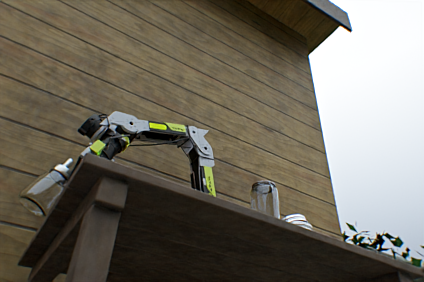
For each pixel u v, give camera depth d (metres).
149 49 1.481
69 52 1.252
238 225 0.618
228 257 0.740
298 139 1.729
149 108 1.319
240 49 1.855
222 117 1.512
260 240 0.664
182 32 1.661
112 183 0.502
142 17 1.560
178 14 1.715
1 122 1.005
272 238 0.655
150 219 0.614
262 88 1.784
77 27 1.330
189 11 1.777
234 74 1.716
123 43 1.417
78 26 1.335
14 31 1.177
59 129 1.085
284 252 0.709
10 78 1.086
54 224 0.644
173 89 1.438
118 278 0.879
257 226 0.618
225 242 0.679
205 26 1.788
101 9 1.447
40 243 0.721
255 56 1.900
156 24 1.587
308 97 1.981
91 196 0.510
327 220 1.540
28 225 0.910
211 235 0.656
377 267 0.742
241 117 1.580
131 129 1.012
